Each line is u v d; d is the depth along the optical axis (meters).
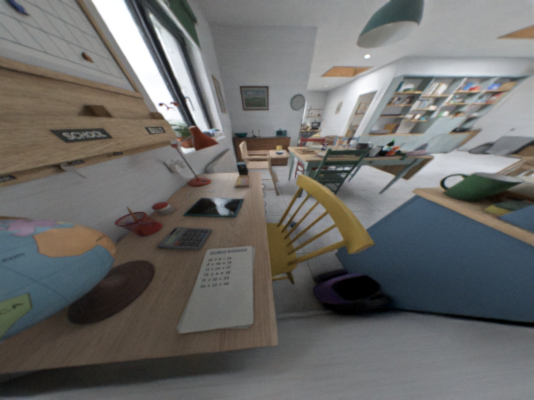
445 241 0.392
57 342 0.226
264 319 0.248
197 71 1.389
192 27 1.122
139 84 0.567
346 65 2.927
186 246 0.386
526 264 0.272
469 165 2.991
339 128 4.749
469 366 0.172
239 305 0.264
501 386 0.137
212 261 0.349
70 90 0.342
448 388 0.139
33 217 0.278
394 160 1.393
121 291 0.279
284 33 1.759
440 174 2.518
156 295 0.286
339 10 1.483
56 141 0.273
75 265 0.172
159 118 0.615
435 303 0.428
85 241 0.193
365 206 1.603
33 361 0.208
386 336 0.299
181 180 0.810
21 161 0.230
